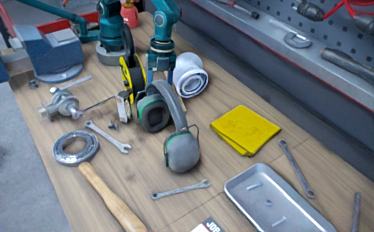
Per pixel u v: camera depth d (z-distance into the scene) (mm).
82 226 692
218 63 1158
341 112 820
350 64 636
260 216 700
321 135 870
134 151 852
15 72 1016
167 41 839
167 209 725
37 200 1740
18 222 1643
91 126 911
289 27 771
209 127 923
